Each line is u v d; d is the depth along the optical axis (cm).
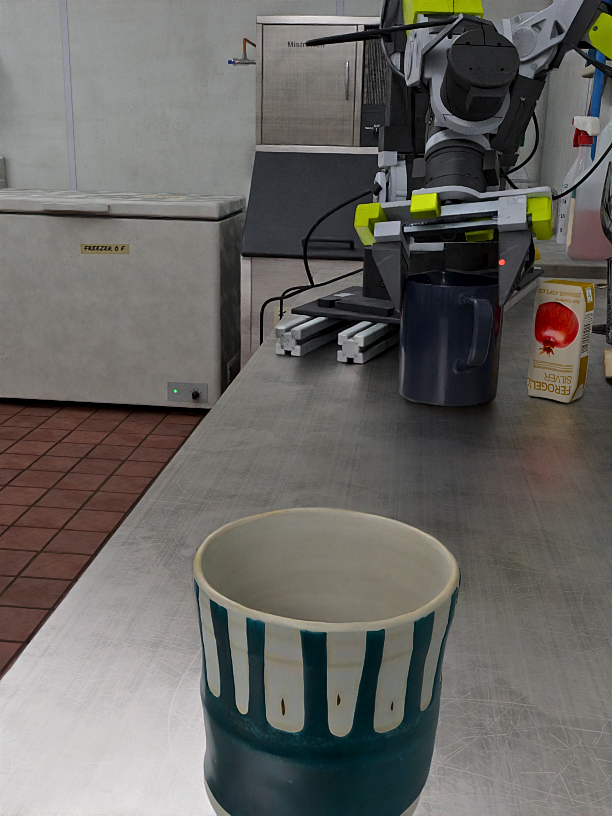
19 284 368.7
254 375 89.0
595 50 258.3
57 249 362.8
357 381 87.6
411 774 26.4
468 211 76.3
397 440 70.3
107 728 35.3
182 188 417.9
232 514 55.6
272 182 351.7
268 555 30.6
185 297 362.0
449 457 66.7
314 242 338.2
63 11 402.4
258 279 343.4
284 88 353.9
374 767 25.3
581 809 31.6
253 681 24.8
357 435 71.3
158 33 400.5
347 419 75.4
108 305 366.7
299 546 31.0
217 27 396.9
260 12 393.2
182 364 370.0
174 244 356.7
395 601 30.3
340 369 92.1
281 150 360.4
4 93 415.6
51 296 368.5
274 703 24.7
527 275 136.0
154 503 57.1
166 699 37.1
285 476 62.2
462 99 74.3
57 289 367.4
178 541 51.7
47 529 265.5
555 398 81.9
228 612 24.5
